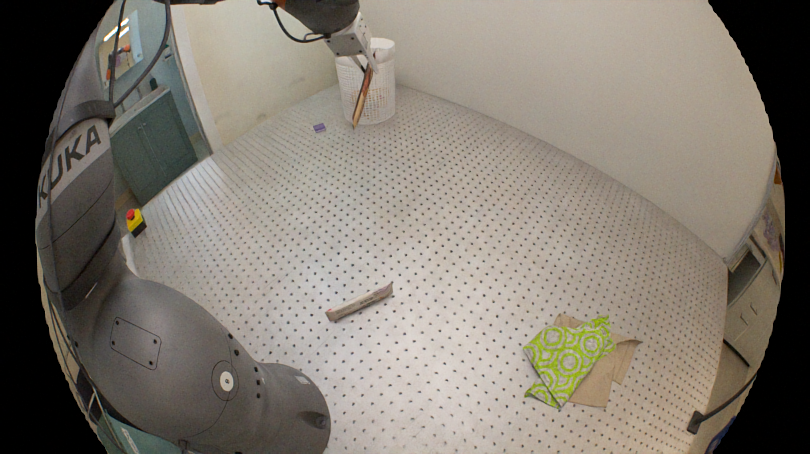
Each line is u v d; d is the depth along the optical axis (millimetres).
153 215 854
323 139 1063
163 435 159
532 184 901
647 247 740
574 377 515
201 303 652
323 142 1050
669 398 455
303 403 451
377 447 472
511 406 515
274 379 411
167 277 695
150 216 851
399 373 568
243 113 1369
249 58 1222
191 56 949
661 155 742
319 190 893
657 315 606
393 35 1171
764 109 209
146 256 739
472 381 553
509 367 567
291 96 1565
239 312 643
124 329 160
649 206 847
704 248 724
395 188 891
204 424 184
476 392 538
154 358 166
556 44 782
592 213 828
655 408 450
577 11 655
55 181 72
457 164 958
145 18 1396
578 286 676
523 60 900
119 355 145
